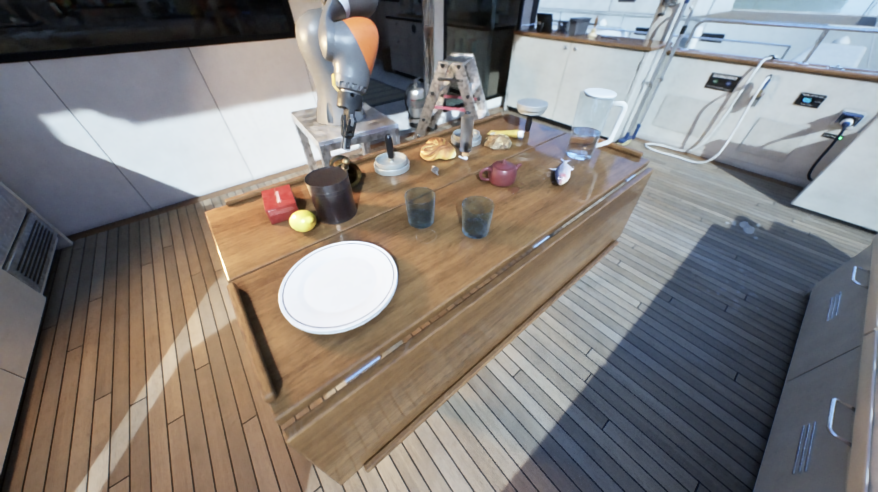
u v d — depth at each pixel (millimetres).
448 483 930
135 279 1571
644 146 2872
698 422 1061
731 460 976
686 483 931
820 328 1161
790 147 2256
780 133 2265
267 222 829
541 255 778
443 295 631
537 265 797
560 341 1301
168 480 935
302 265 666
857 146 1741
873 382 751
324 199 762
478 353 847
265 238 775
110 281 1560
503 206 884
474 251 735
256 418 1069
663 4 2482
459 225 814
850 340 967
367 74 857
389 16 4522
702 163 2600
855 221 1872
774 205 2106
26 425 1051
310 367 512
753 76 2252
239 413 1081
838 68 1958
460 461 973
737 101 2375
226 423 1056
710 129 2575
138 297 1481
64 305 1443
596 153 1163
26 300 1276
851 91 1948
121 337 1313
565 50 2821
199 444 1008
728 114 2447
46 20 3943
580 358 1242
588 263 1198
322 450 534
